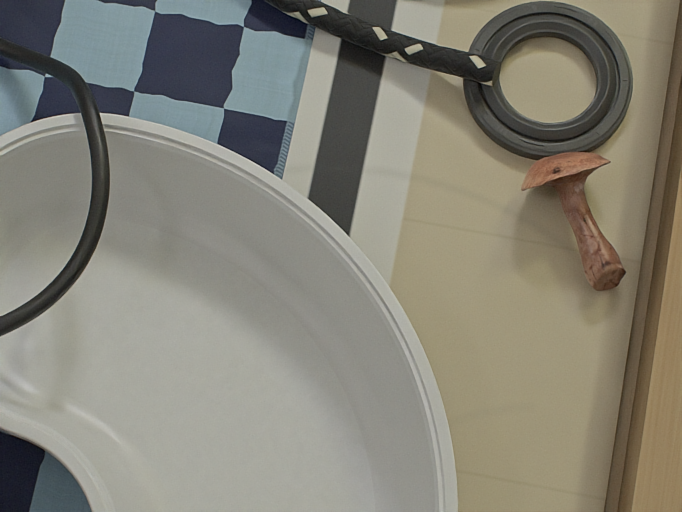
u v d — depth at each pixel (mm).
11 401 776
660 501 750
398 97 850
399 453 782
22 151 796
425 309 818
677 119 841
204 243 822
